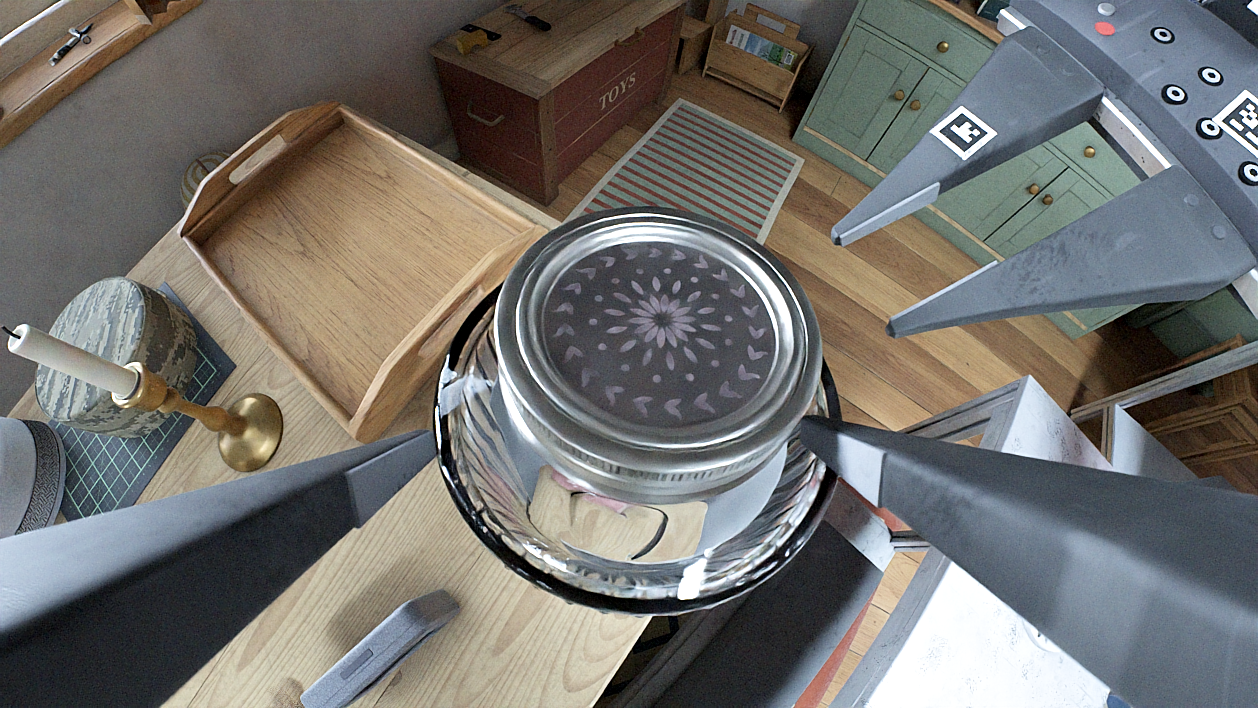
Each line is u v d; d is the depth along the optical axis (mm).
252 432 380
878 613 1092
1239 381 1043
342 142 551
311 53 818
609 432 81
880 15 1158
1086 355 1565
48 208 483
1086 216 98
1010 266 107
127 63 493
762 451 83
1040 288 102
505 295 96
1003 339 1518
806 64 1753
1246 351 781
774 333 103
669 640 930
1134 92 92
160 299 371
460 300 417
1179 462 1147
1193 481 1027
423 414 433
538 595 383
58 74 407
